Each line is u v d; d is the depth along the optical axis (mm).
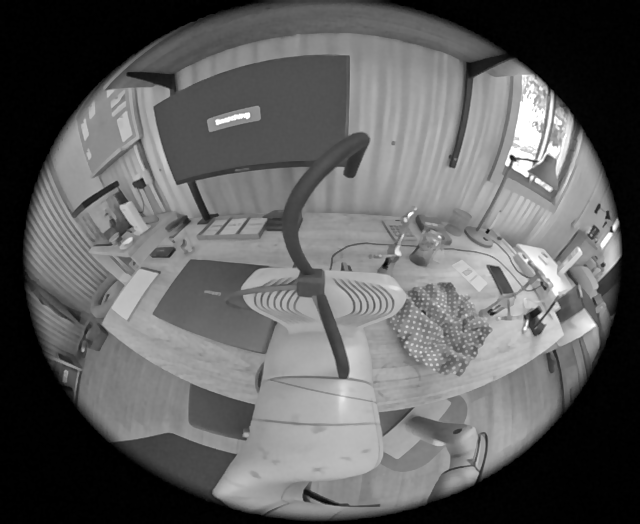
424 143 389
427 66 162
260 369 156
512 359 175
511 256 438
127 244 397
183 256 448
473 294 329
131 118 198
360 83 261
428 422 271
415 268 405
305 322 88
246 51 147
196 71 160
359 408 50
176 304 292
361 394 59
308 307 81
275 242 489
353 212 643
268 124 272
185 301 301
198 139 278
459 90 196
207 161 334
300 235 513
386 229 540
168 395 500
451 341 240
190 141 277
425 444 241
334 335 62
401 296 80
